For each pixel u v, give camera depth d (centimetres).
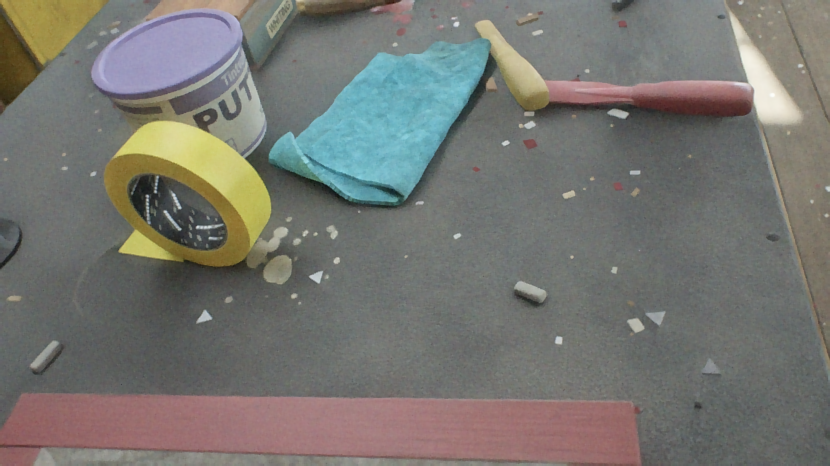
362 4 76.8
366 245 51.9
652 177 51.8
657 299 44.0
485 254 49.2
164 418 39.8
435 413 37.1
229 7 69.7
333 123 62.2
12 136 72.2
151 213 51.6
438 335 44.9
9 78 242.4
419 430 36.5
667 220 48.6
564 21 69.6
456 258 49.4
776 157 171.4
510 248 49.2
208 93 56.2
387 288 48.5
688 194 50.0
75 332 50.7
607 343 42.3
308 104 66.9
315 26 78.0
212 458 37.7
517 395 40.9
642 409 38.9
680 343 41.5
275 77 71.6
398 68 64.6
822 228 153.4
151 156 44.9
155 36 60.9
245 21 70.0
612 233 48.6
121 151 46.4
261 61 73.5
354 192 55.6
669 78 60.0
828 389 37.9
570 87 60.6
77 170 65.7
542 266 47.5
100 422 40.4
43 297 53.9
